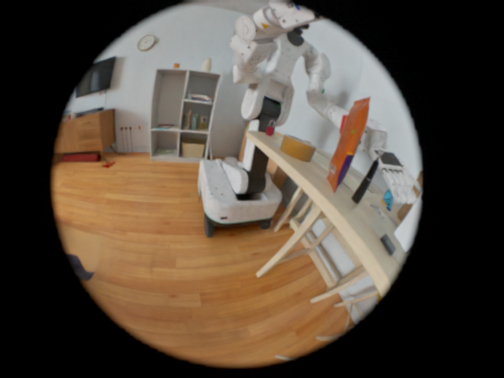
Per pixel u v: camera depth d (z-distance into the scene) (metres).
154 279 0.498
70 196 0.563
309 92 0.459
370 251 0.092
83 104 0.791
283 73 0.455
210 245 0.812
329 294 0.424
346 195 0.214
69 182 0.658
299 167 0.274
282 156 0.313
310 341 0.256
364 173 0.579
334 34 0.421
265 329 0.377
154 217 0.861
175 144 1.789
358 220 0.145
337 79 0.646
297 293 0.583
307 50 0.371
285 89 0.529
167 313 0.361
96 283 0.269
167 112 1.490
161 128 1.353
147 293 0.411
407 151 0.260
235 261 0.749
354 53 0.374
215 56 1.219
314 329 0.331
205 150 1.833
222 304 0.492
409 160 0.252
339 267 0.641
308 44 0.341
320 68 0.414
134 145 1.590
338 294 0.530
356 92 0.527
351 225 0.132
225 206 0.656
